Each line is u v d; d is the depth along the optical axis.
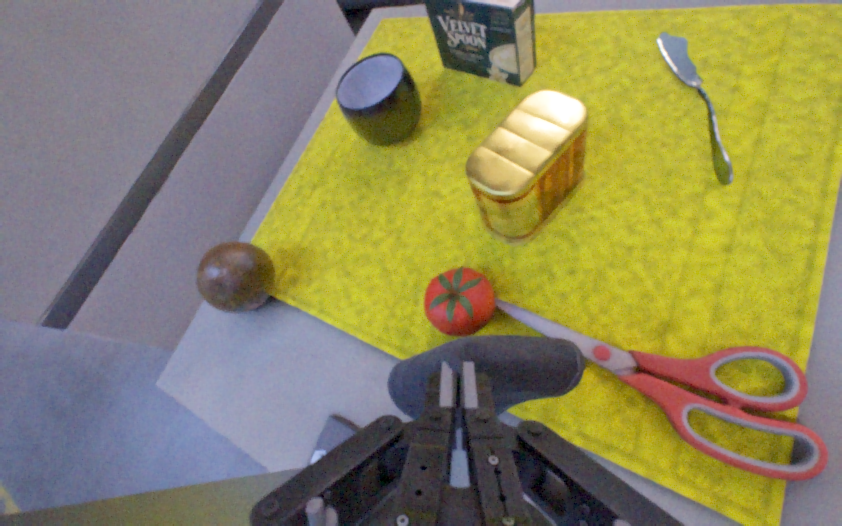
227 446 1.274
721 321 0.259
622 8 0.401
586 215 0.322
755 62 0.322
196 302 0.624
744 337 0.251
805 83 0.301
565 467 0.120
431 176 0.399
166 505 0.160
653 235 0.296
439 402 0.162
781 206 0.273
